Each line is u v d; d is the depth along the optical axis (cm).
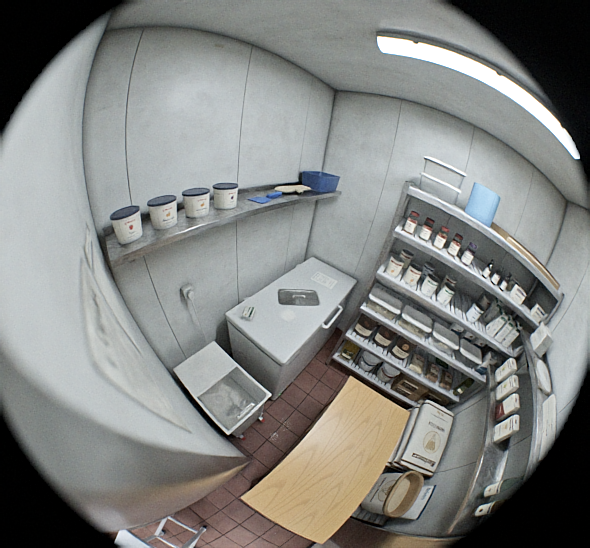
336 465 66.5
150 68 30.8
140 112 41.6
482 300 97.1
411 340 119.9
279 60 65.8
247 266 142.6
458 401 100.8
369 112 107.8
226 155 84.6
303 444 76.8
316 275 177.0
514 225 67.6
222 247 114.6
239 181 100.0
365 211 150.7
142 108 41.1
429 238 104.0
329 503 47.5
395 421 85.6
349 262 181.6
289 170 126.8
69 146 13.7
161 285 90.1
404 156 109.7
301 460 69.2
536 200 44.0
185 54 35.6
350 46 42.1
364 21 20.7
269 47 53.0
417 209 121.3
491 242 87.2
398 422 84.8
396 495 56.0
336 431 83.2
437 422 94.3
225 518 59.0
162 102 45.5
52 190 8.2
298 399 162.0
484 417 59.9
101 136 35.0
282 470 64.0
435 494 39.7
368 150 125.1
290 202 103.4
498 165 61.0
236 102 69.6
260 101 78.2
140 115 42.4
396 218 98.0
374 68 57.2
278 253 167.9
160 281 88.7
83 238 23.1
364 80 77.7
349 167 142.0
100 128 32.7
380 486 69.6
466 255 79.8
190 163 72.4
